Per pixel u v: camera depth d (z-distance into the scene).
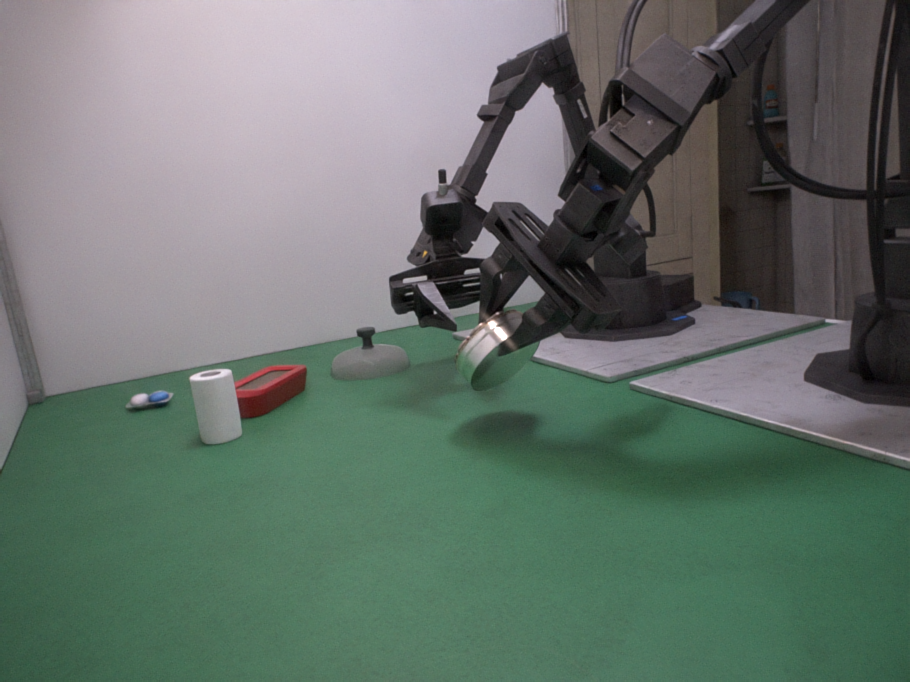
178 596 0.438
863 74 2.521
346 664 0.355
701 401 0.677
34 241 1.001
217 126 1.097
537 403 0.755
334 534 0.499
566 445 0.623
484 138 0.903
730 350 0.892
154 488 0.625
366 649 0.366
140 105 1.041
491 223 0.613
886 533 0.426
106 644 0.396
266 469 0.642
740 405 0.654
